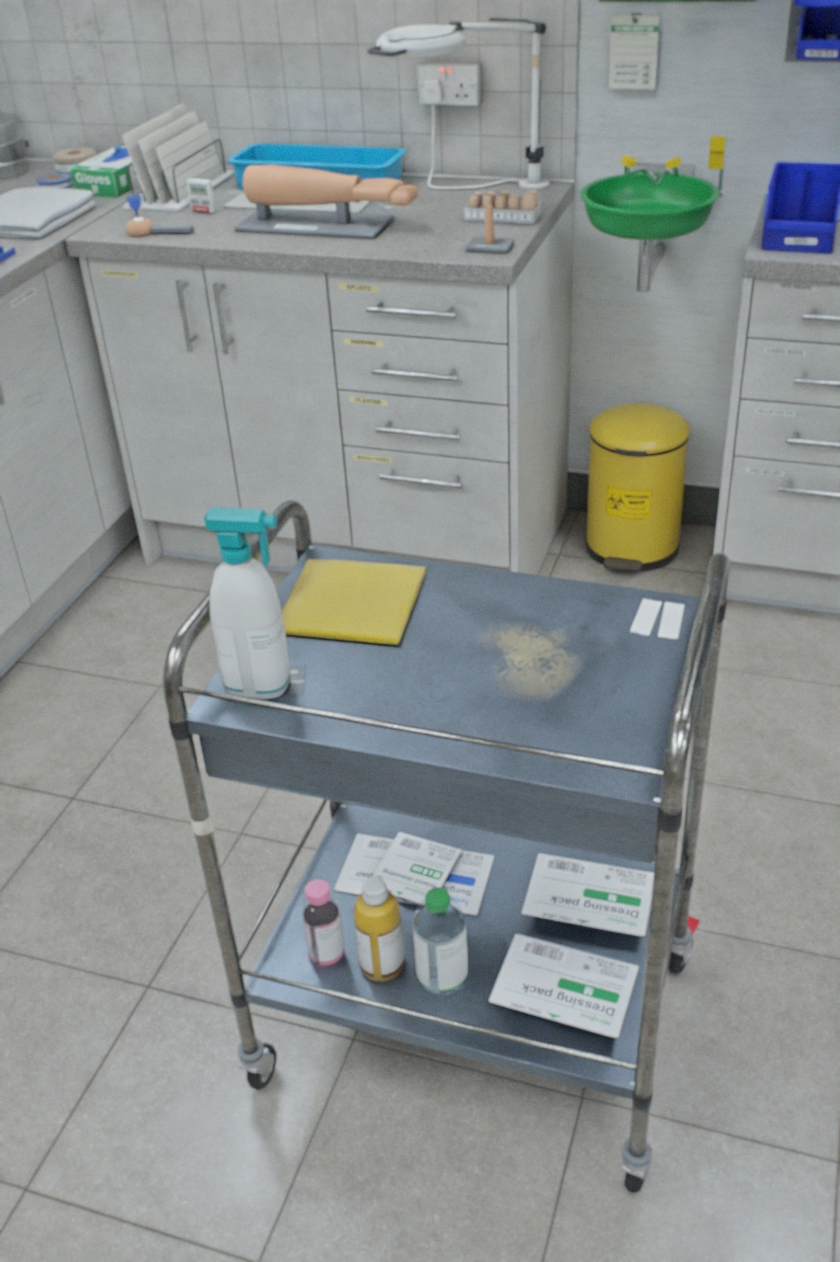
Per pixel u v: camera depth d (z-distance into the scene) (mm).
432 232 2667
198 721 1515
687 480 3287
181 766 1562
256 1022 2099
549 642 1608
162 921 2294
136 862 2422
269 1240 1789
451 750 1446
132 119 3181
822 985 2102
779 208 2618
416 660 1593
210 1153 1905
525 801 1438
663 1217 1786
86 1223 1824
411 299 2621
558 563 3227
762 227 2613
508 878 1993
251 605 1458
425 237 2642
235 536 1423
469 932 1906
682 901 2009
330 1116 1947
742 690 2761
